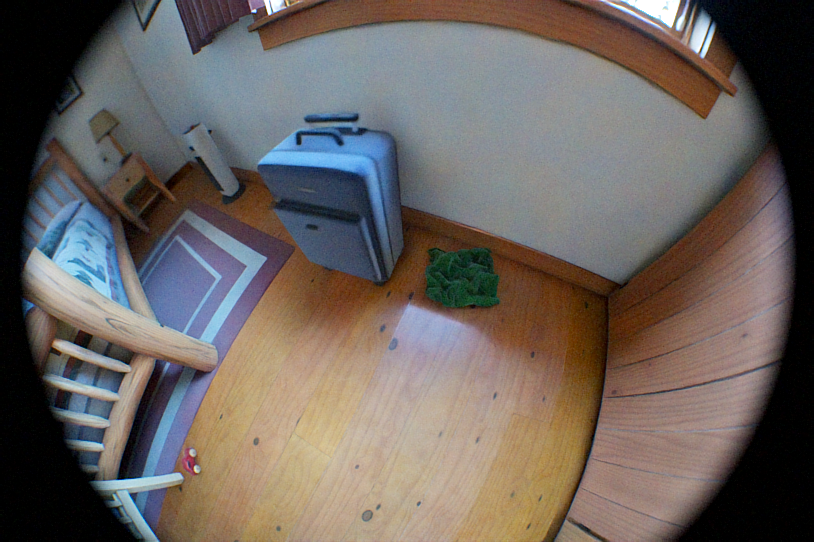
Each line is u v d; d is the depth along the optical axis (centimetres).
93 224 53.9
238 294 85.6
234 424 55.8
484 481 47.3
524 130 48.3
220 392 61.9
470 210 81.3
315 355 72.6
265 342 74.6
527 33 28.4
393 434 58.1
